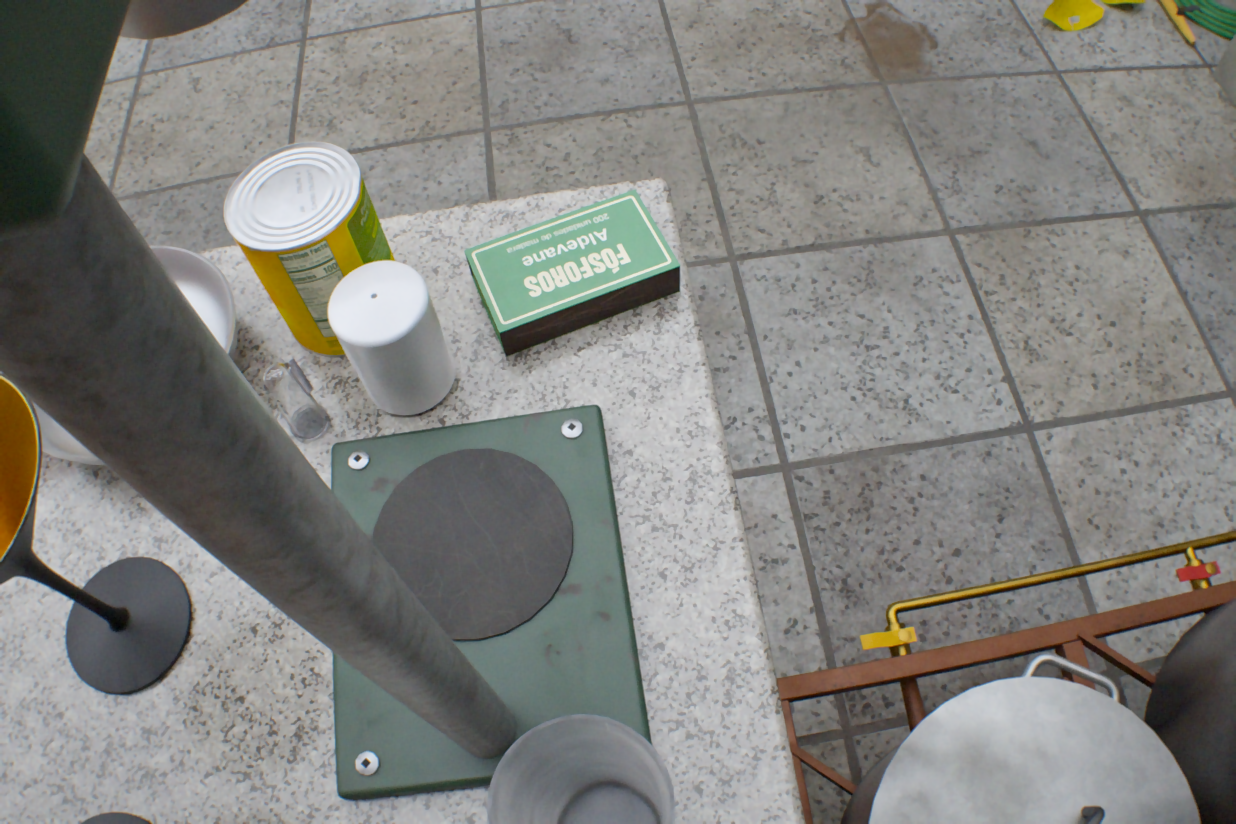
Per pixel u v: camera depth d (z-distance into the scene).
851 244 1.559
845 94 1.740
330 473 0.494
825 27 1.841
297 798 0.411
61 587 0.394
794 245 1.559
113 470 0.138
